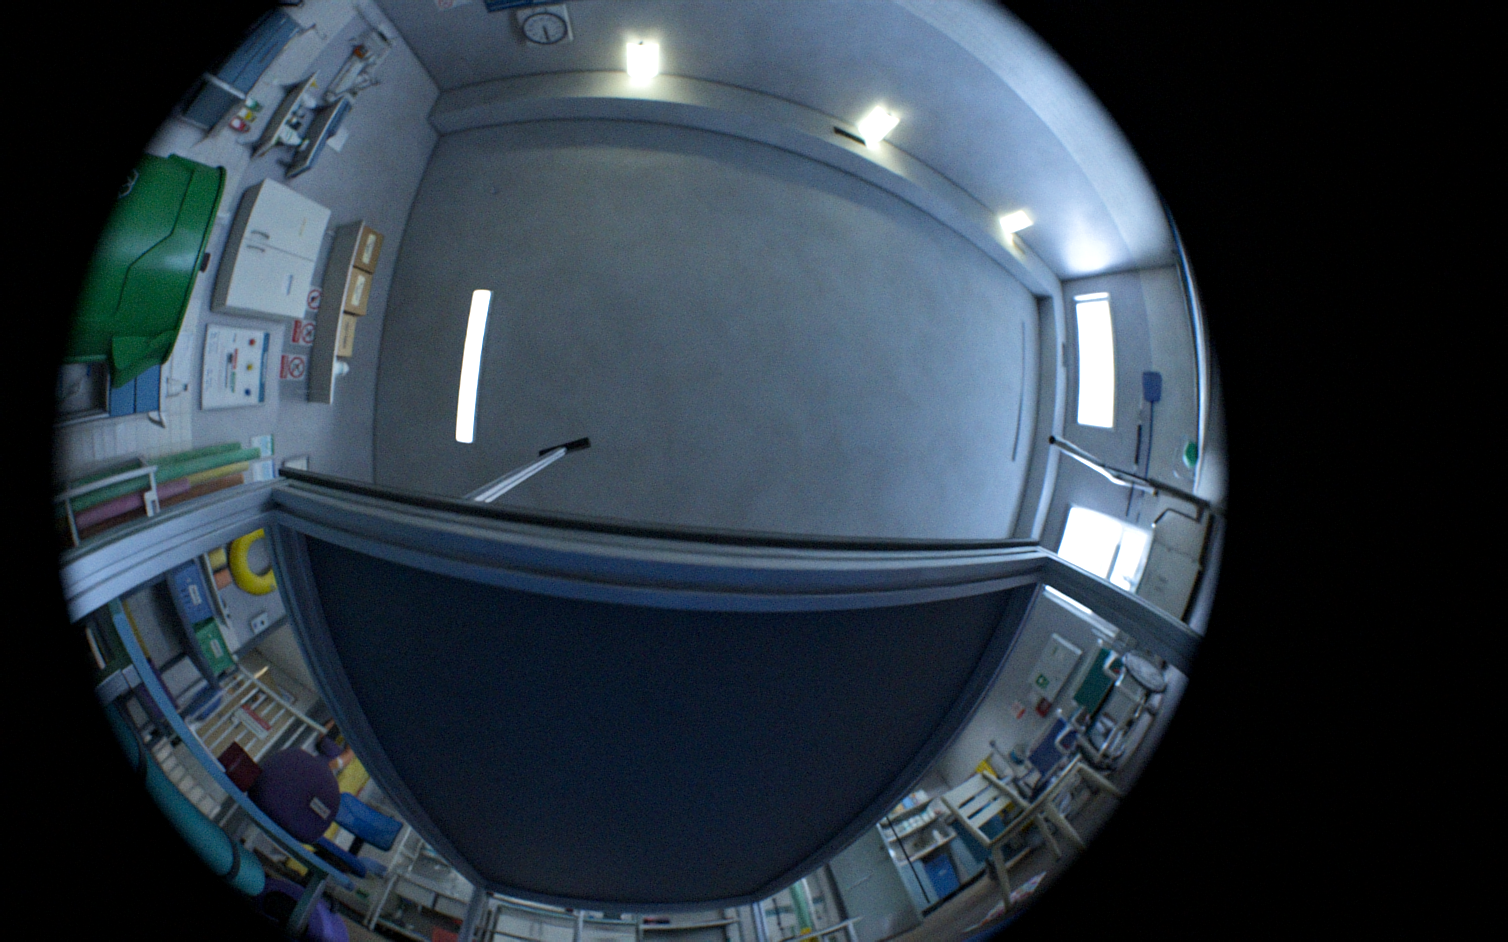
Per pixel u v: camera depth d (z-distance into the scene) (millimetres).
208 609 640
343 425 2128
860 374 2428
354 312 1739
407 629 356
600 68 1614
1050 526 2282
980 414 2455
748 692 367
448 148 2033
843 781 430
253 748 1343
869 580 285
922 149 1547
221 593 935
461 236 2235
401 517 285
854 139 1728
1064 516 2060
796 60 1186
